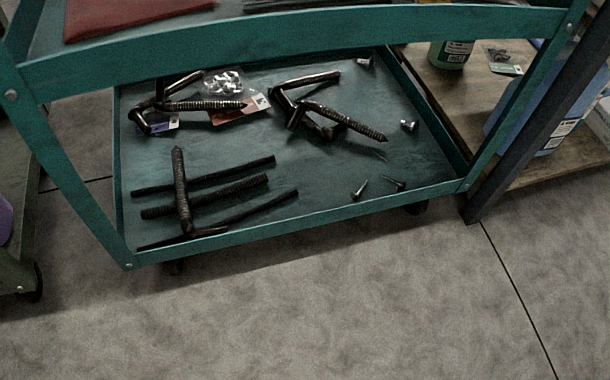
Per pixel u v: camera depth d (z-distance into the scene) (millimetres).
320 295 700
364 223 788
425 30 346
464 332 672
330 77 810
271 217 635
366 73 850
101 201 778
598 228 816
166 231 608
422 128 767
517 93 512
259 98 764
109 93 956
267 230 596
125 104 758
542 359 642
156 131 711
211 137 720
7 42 275
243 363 625
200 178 653
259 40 308
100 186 798
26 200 581
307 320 673
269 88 778
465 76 860
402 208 813
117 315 651
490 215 817
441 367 635
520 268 749
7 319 620
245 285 702
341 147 725
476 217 771
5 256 471
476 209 750
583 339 663
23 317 627
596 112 775
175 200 641
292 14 295
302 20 303
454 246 770
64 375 581
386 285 717
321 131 713
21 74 256
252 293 694
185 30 279
